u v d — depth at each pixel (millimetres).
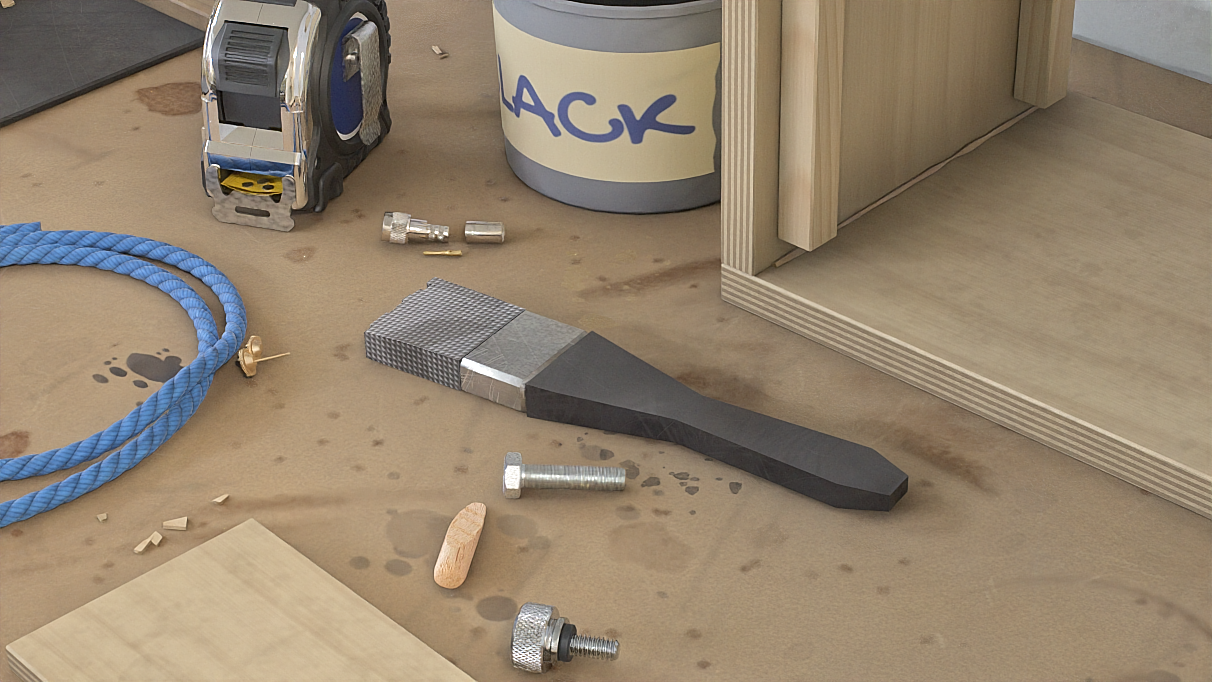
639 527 707
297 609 663
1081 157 867
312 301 822
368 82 873
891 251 812
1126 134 882
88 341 803
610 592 681
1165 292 785
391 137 926
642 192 861
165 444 749
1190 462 703
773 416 755
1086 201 839
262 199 860
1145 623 663
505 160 907
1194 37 964
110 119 944
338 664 642
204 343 786
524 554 697
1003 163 865
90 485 724
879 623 666
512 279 831
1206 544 693
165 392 751
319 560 696
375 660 643
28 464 731
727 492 721
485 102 950
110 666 644
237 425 758
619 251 846
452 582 678
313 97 850
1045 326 769
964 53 850
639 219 866
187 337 803
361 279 834
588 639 643
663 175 857
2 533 711
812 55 754
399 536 706
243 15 846
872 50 804
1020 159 867
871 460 715
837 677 647
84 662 645
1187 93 942
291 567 679
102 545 705
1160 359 751
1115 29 990
